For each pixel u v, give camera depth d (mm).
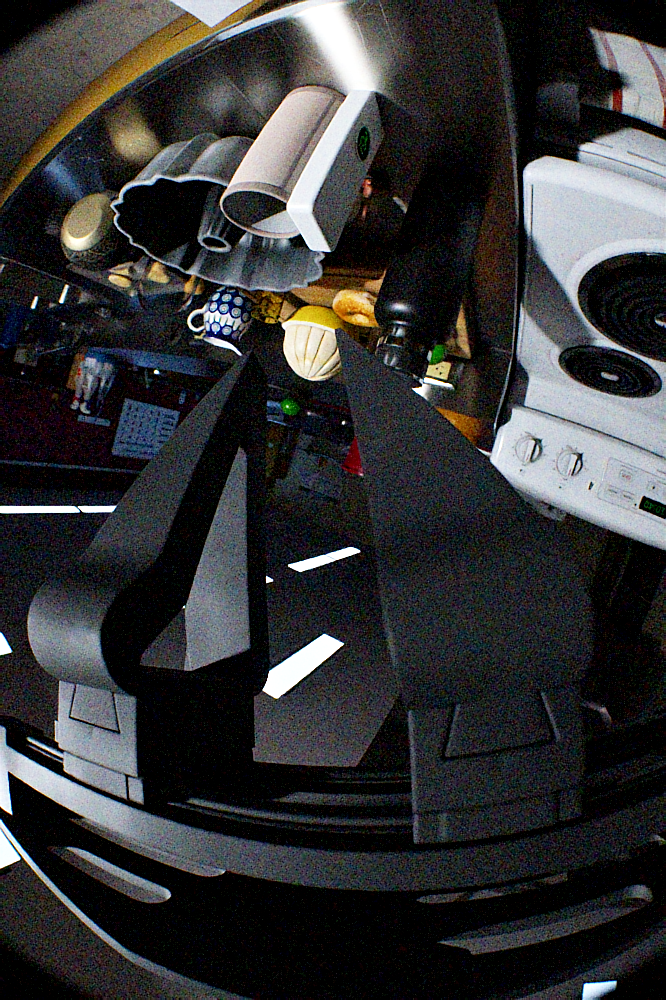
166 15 315
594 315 378
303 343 600
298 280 429
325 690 2359
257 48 128
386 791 52
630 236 217
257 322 863
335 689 2403
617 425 635
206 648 79
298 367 637
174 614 53
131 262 463
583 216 229
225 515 81
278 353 835
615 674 3299
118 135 230
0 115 508
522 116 201
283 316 730
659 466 561
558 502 695
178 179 222
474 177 244
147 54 264
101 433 4734
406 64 133
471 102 155
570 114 173
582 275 314
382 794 51
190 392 5970
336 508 7670
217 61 141
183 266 431
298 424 4047
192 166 227
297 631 3097
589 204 209
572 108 164
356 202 342
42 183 300
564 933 568
